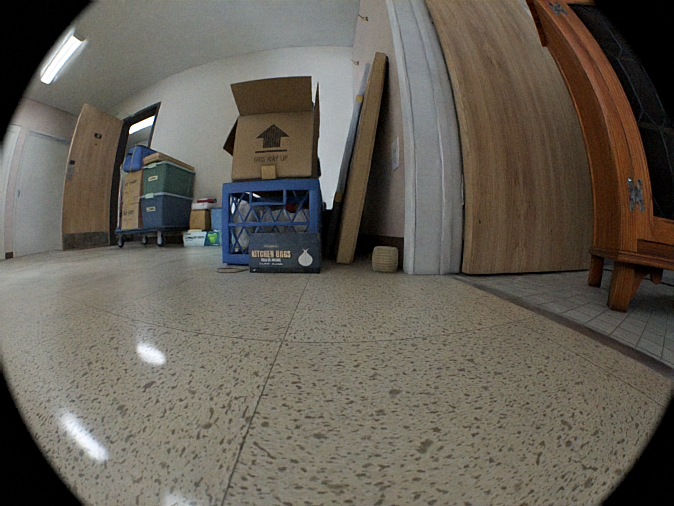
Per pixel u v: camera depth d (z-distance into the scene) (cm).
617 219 15.7
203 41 127.2
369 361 16.9
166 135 180.5
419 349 18.5
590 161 27.2
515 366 13.0
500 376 12.4
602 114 11.7
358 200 68.9
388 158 76.7
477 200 48.5
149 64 120.5
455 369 14.6
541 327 18.6
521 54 40.2
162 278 41.3
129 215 140.4
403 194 62.2
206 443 6.9
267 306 29.7
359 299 34.4
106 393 6.5
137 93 160.2
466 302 31.2
